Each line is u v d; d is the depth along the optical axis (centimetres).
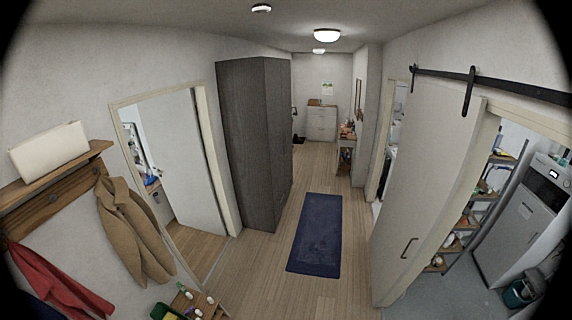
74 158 46.6
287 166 282.9
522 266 92.8
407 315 128.8
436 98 91.2
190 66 133.9
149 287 99.4
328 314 146.3
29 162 30.4
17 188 27.9
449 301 126.7
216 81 173.1
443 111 84.1
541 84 26.0
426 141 105.3
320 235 243.2
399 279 113.0
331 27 152.8
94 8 43.1
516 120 37.8
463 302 119.5
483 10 43.7
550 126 24.3
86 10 41.5
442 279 152.2
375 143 275.9
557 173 67.6
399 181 150.2
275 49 336.1
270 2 86.8
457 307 117.6
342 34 185.2
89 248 63.1
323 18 122.1
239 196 234.6
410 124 133.3
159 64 103.7
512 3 28.5
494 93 48.2
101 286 65.0
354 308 148.2
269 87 174.8
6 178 28.8
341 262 201.9
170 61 112.5
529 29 25.5
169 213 252.2
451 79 79.6
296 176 380.7
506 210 123.7
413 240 104.9
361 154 306.1
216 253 218.6
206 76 156.6
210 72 161.3
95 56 60.8
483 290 120.9
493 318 90.2
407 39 136.8
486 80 49.1
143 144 230.8
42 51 36.1
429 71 99.0
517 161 84.3
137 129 221.2
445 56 82.4
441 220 84.2
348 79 460.4
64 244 50.4
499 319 86.1
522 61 31.7
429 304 131.8
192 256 211.2
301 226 260.6
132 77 86.0
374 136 285.2
